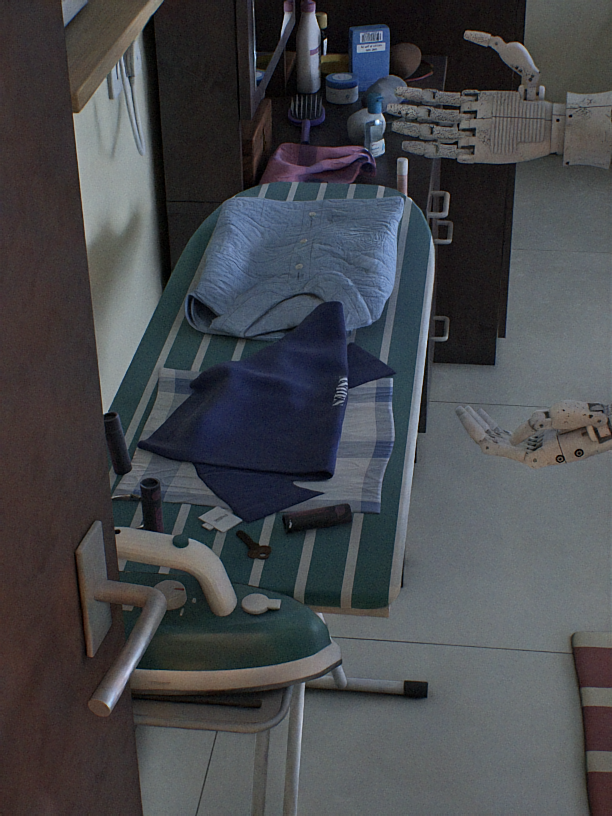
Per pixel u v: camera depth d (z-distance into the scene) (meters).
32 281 0.939
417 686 2.443
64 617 1.061
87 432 1.064
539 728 2.389
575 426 1.311
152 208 2.360
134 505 1.519
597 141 1.536
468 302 3.358
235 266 1.908
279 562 1.430
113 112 2.083
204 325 1.848
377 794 2.269
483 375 3.395
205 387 1.709
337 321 1.798
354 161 2.453
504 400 3.295
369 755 2.342
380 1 3.032
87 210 1.971
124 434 1.640
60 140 0.958
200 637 1.267
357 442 1.617
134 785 1.270
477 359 3.431
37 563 1.000
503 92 1.580
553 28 4.406
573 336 3.553
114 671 1.015
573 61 4.449
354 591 1.389
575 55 4.439
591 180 4.407
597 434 1.342
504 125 1.574
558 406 1.306
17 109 0.889
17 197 0.903
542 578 2.732
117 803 1.230
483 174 3.196
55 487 1.016
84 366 1.044
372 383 1.729
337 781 2.294
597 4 4.354
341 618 2.639
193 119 2.295
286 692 1.290
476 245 3.284
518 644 2.570
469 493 2.977
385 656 2.548
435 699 2.452
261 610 1.282
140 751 2.357
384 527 1.478
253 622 1.274
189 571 1.262
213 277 1.874
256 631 1.270
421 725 2.399
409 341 1.819
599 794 2.250
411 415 1.666
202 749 2.359
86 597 1.085
